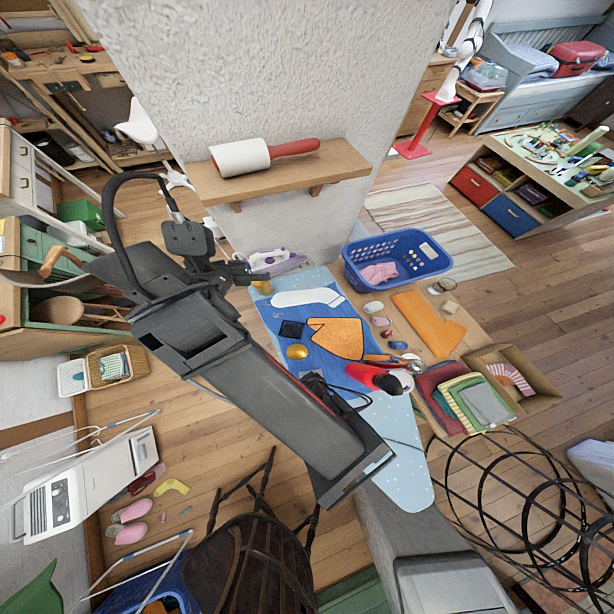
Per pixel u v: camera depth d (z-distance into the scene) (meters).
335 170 0.363
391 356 0.473
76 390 1.289
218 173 0.351
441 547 0.699
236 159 0.313
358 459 0.159
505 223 1.984
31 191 1.099
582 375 1.494
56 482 0.795
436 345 0.783
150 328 0.126
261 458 1.242
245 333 0.186
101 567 1.030
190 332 0.131
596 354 1.558
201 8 0.215
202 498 1.161
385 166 2.372
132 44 0.223
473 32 1.561
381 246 0.849
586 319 1.672
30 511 0.759
